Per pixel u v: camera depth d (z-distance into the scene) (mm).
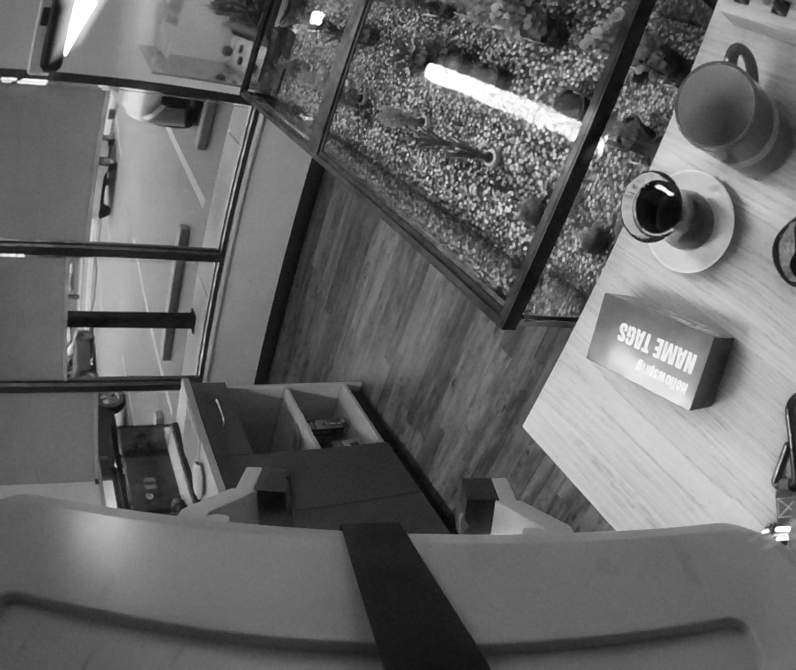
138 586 93
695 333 459
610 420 592
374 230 2711
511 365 1965
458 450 2198
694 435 506
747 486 455
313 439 2339
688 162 505
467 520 158
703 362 452
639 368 508
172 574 98
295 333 3471
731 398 474
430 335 2348
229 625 87
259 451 2719
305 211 3269
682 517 512
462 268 2180
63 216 2569
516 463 1939
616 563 111
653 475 544
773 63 414
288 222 3259
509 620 94
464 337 2172
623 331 524
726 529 122
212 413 2200
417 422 2422
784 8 363
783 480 417
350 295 2900
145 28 2222
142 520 114
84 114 2339
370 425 2534
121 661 76
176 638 84
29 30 1922
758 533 118
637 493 559
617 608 96
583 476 621
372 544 111
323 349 3151
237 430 2171
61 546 99
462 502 168
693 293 509
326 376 3121
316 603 96
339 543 115
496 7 644
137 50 2266
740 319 467
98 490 2328
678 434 522
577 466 629
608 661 85
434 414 2325
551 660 86
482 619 94
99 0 2023
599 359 548
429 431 2352
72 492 2251
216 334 3446
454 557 113
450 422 2240
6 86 2038
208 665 80
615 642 90
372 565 100
